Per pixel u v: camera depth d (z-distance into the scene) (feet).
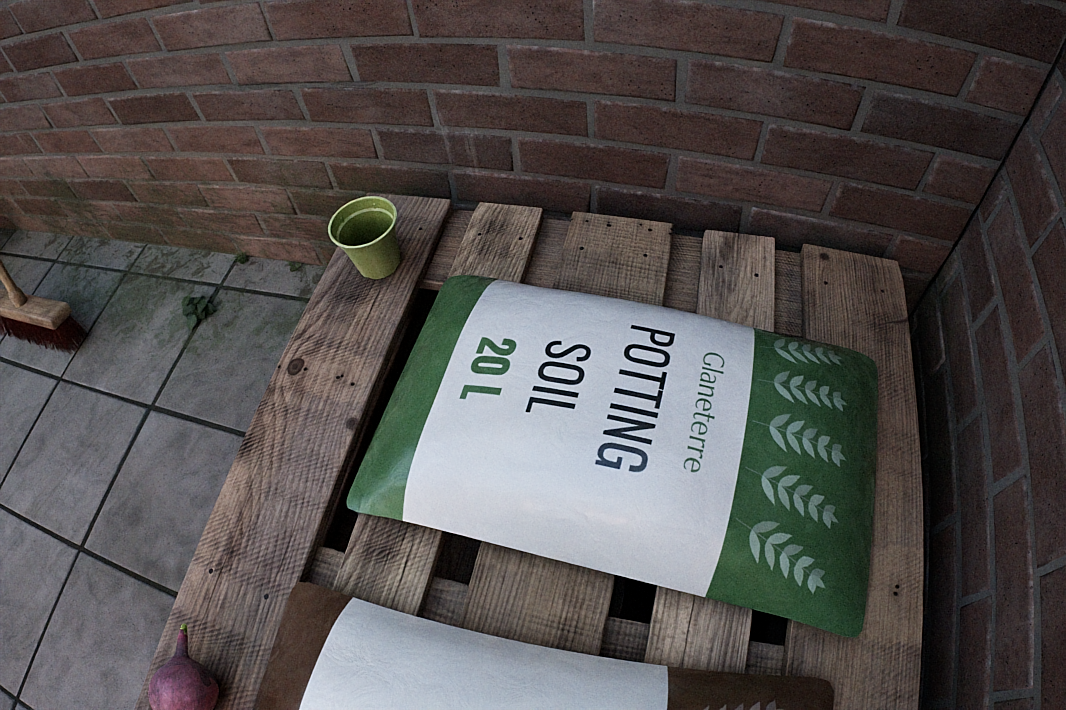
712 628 1.856
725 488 1.790
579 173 2.880
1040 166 1.778
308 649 1.776
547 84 2.492
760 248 2.649
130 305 4.231
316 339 2.642
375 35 2.479
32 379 3.983
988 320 2.120
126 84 3.051
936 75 1.894
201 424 3.611
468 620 1.961
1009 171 2.010
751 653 1.860
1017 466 1.750
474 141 2.881
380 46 2.529
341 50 2.595
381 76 2.673
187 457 3.488
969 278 2.328
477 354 2.170
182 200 3.916
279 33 2.564
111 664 2.837
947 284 2.568
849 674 1.712
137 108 3.207
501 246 2.806
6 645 2.914
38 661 2.856
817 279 2.529
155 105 3.158
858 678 1.700
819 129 2.287
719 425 1.873
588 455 1.872
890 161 2.276
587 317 2.158
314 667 1.710
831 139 2.295
